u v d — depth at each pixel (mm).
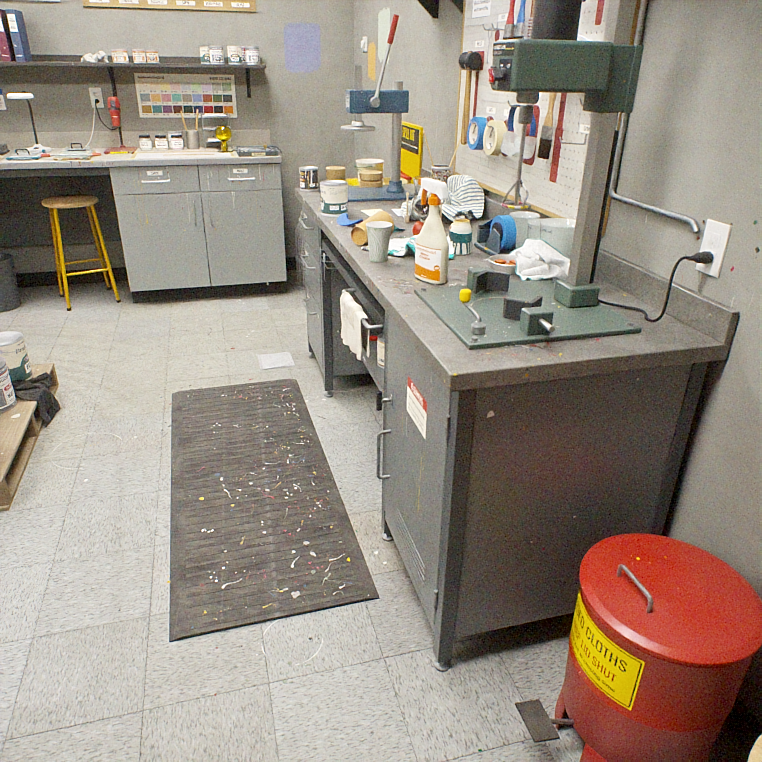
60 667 1652
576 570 1623
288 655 1695
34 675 1630
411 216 2397
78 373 3195
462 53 2413
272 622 1793
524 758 1451
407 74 3279
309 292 3122
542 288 1676
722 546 1483
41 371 2937
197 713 1541
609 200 1748
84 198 3902
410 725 1520
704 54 1380
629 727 1282
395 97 2682
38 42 3809
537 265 1788
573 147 1854
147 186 3773
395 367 1722
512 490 1443
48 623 1780
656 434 1484
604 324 1448
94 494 2310
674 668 1173
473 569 1523
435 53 2878
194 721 1522
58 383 3073
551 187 1994
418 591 1752
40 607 1832
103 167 3685
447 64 2758
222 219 3967
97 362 3314
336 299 2797
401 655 1699
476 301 1577
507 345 1358
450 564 1489
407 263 1911
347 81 4350
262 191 3956
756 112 1268
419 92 3134
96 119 4062
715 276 1410
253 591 1881
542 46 1235
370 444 2636
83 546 2063
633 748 1302
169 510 2233
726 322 1369
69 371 3215
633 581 1301
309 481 2379
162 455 2543
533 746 1477
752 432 1363
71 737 1482
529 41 1227
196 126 4103
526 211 2218
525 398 1337
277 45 4145
